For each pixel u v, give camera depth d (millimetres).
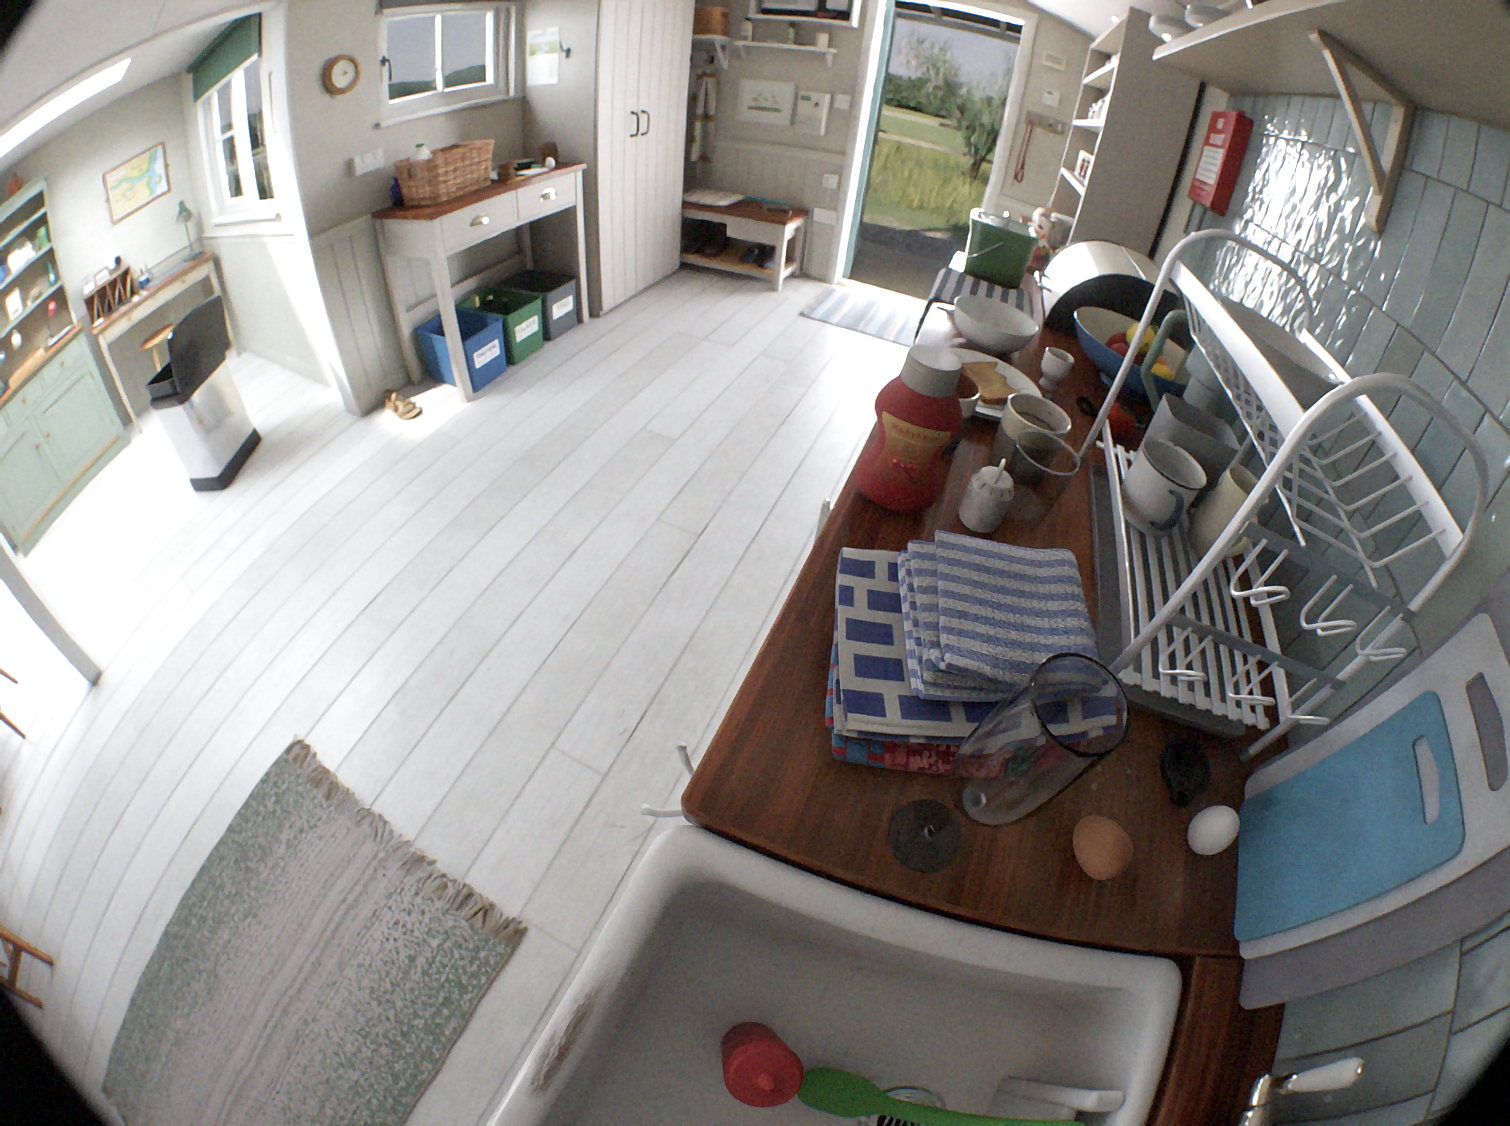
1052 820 369
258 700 1115
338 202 1514
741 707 426
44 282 877
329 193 1454
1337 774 264
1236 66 552
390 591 1472
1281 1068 148
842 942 360
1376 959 125
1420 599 222
